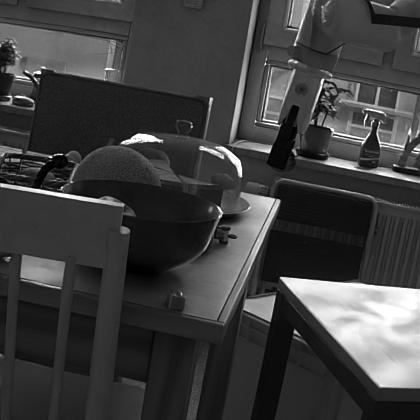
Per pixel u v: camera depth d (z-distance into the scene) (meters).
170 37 3.443
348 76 3.584
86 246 1.039
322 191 3.284
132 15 3.662
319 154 3.461
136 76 3.493
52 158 1.367
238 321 1.950
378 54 3.521
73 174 1.520
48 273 1.193
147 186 1.382
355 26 1.326
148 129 2.103
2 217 1.034
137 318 1.124
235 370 2.213
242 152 3.444
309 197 3.267
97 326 1.070
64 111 2.144
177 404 1.174
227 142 3.477
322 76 1.437
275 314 1.237
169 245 1.189
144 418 1.186
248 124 3.682
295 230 3.361
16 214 1.033
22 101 3.588
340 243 3.244
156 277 1.258
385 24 1.336
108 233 1.033
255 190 3.381
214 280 1.290
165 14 3.431
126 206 1.296
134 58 3.481
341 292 1.212
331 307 1.138
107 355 1.076
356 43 1.359
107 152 1.426
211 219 1.220
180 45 3.442
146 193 1.382
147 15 3.443
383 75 3.553
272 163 1.499
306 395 2.051
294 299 1.171
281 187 3.284
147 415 1.184
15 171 1.625
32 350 1.205
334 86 3.437
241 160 3.480
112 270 1.040
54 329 1.194
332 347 1.027
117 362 1.186
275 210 1.853
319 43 1.413
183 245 1.201
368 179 3.379
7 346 1.096
